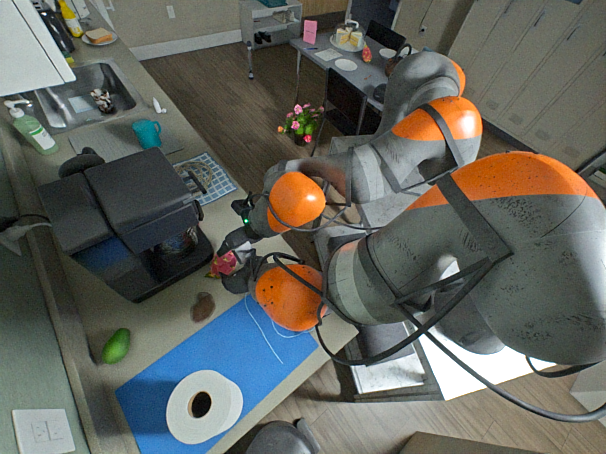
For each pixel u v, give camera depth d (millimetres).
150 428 629
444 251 316
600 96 2341
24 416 429
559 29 2347
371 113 2251
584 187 243
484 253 262
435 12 3349
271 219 631
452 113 542
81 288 789
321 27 4212
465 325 752
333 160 620
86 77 1450
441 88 705
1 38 421
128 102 1480
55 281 726
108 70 1475
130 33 2948
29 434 420
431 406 1519
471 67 2996
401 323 1511
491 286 257
